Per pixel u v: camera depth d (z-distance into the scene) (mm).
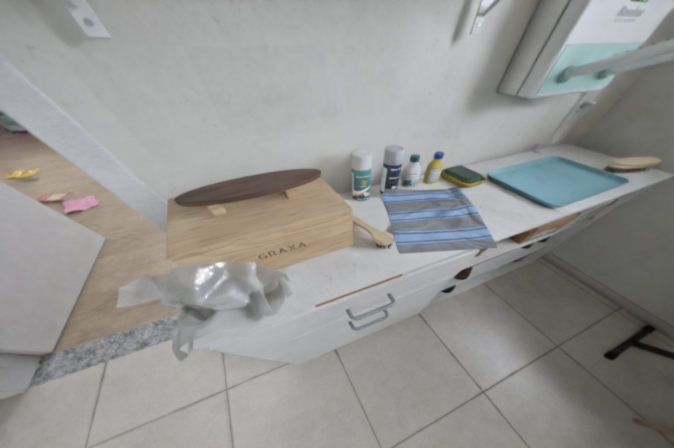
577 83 548
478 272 967
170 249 309
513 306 1143
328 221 381
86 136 339
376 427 794
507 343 1007
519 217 560
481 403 845
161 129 376
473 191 652
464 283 1160
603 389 877
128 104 335
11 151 2664
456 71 499
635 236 975
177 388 883
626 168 706
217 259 340
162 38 297
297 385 889
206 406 840
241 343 378
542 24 454
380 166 647
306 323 434
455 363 947
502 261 1013
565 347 994
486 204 603
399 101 504
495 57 508
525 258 1286
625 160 709
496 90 582
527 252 1054
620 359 957
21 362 902
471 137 699
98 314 1116
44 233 1160
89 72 296
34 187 2039
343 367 936
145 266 1345
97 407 838
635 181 693
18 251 1020
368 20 365
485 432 783
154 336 1034
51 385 891
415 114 549
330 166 577
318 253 453
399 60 434
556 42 447
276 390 877
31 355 946
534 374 916
